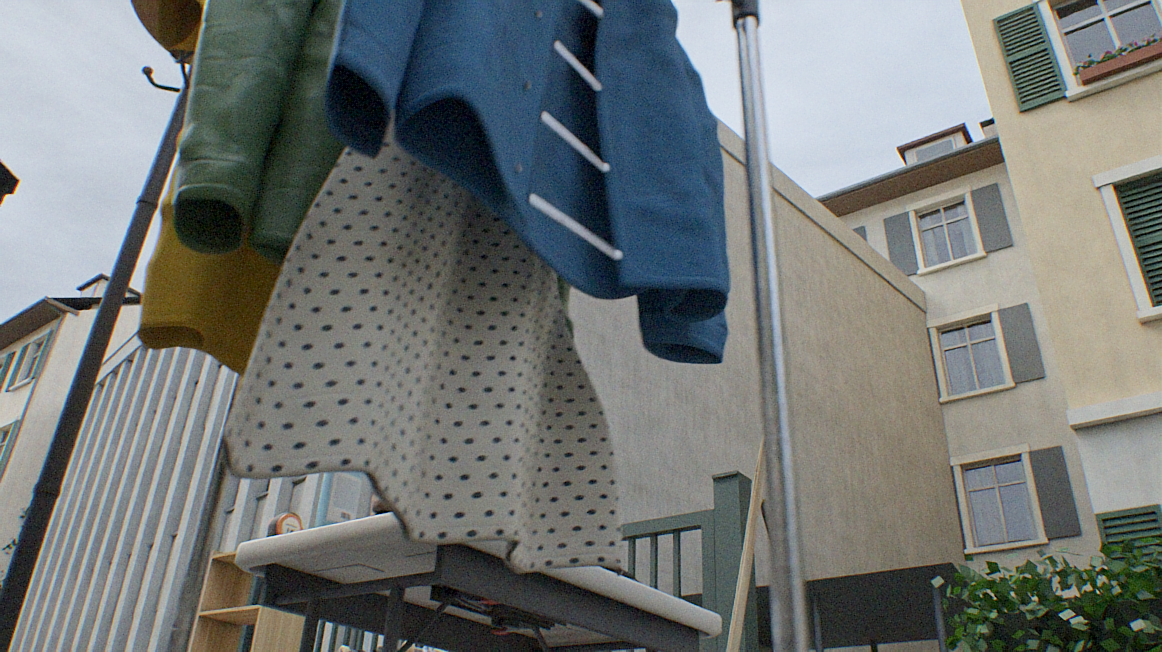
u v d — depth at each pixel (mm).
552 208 930
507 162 848
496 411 928
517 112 911
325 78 1016
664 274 1018
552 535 1024
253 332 1126
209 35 923
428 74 777
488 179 878
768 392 697
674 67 1205
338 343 804
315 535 1467
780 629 606
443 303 921
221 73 904
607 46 1179
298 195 931
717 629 1937
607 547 1012
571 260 1028
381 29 737
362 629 1739
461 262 1012
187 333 1067
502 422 922
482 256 1035
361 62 705
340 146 988
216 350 1082
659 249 1037
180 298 1019
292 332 798
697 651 1919
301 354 793
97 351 1320
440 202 942
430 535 855
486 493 882
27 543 1165
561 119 1136
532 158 932
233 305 1117
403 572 1624
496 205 885
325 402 774
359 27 716
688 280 1020
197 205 910
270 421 755
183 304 1015
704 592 3523
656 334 1094
